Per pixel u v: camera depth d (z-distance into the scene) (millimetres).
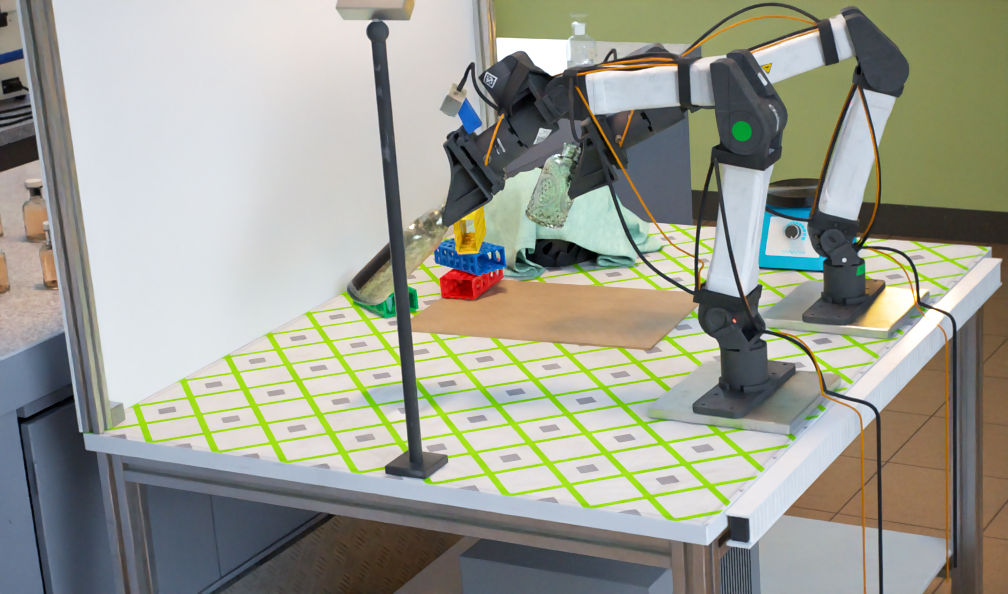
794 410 2638
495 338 3054
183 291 2957
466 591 2937
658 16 6314
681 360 2900
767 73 2921
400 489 2549
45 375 2861
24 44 2621
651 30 6341
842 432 2650
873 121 2933
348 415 2779
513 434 2667
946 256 3294
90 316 2739
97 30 2741
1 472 2841
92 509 3014
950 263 3256
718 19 6214
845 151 2951
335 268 3307
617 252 3346
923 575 3385
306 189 3213
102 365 2765
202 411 2836
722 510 2385
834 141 2923
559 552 2911
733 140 2567
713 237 3497
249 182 3077
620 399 2765
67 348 2752
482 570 2911
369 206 3382
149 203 2870
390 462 2571
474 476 2538
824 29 2887
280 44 3116
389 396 2841
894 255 3320
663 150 4579
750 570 3116
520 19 6569
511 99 2695
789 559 3478
